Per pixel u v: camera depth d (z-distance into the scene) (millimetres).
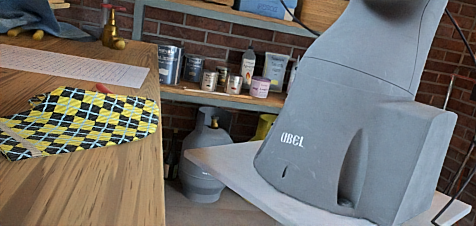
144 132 336
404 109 465
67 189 228
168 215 1867
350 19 545
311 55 524
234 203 2111
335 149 487
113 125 333
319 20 1933
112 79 529
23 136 279
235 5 1858
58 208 208
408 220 506
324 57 501
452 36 2448
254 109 1875
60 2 1368
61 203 213
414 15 502
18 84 421
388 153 473
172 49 1767
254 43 2183
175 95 1771
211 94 1810
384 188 473
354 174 496
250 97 1873
